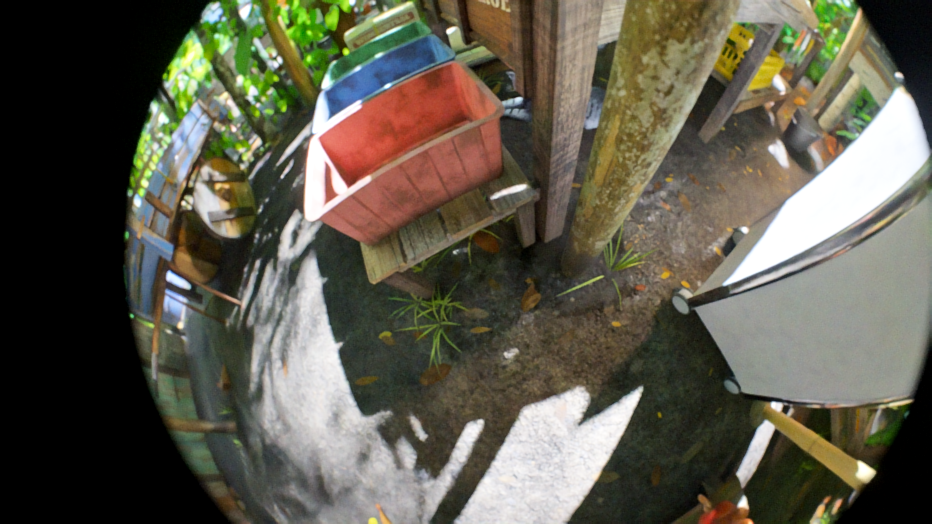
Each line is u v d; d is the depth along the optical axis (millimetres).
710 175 836
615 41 973
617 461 516
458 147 358
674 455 504
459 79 441
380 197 352
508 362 631
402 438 542
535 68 263
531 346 645
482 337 655
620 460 517
